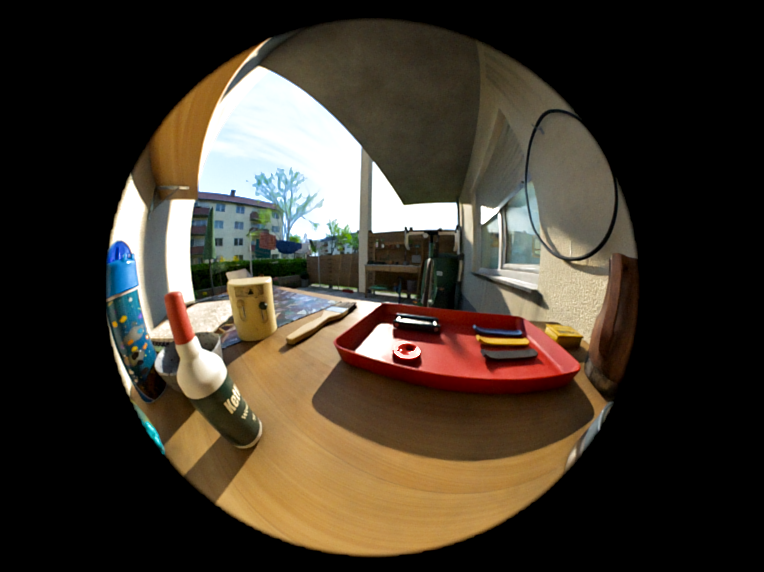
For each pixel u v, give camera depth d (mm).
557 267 273
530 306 473
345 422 81
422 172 1833
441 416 81
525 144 218
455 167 1511
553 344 89
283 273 4445
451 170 1613
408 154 1431
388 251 3563
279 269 4306
